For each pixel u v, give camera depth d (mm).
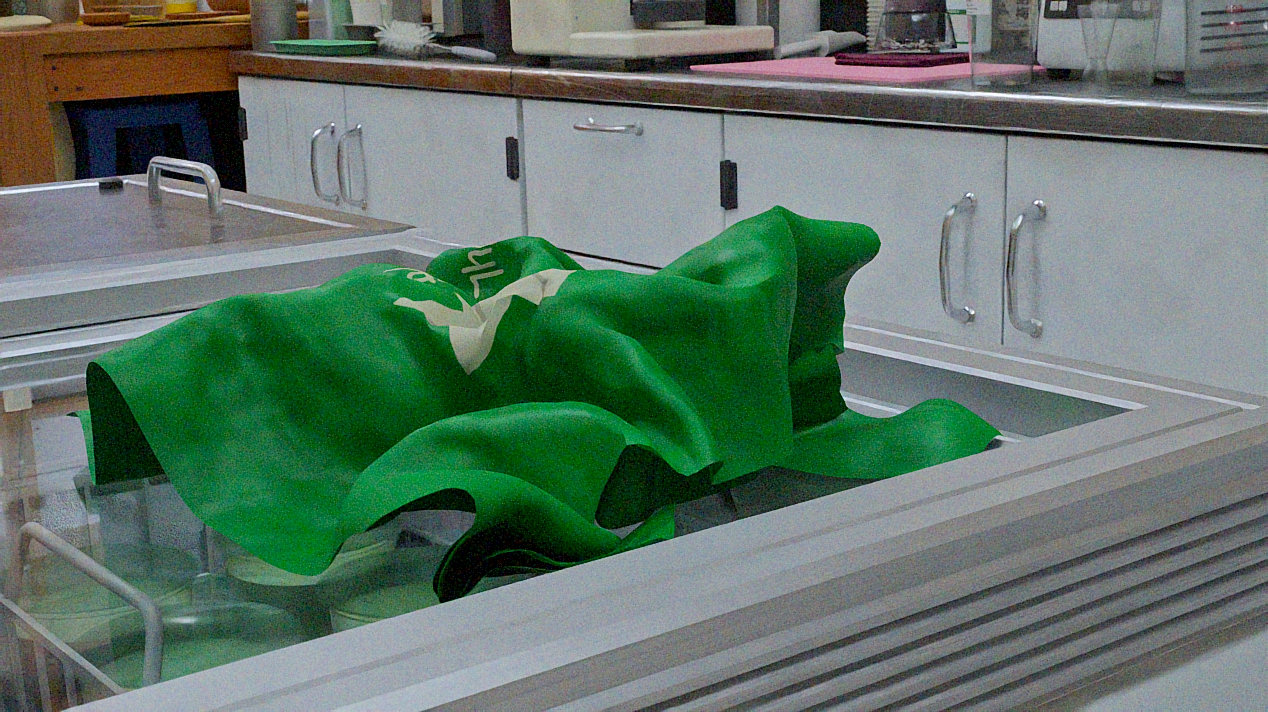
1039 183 1837
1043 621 513
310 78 3067
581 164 2482
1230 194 1660
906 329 738
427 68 2749
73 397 886
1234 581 568
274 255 976
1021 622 502
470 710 390
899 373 694
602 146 2436
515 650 403
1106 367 661
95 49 3172
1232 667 588
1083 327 1821
